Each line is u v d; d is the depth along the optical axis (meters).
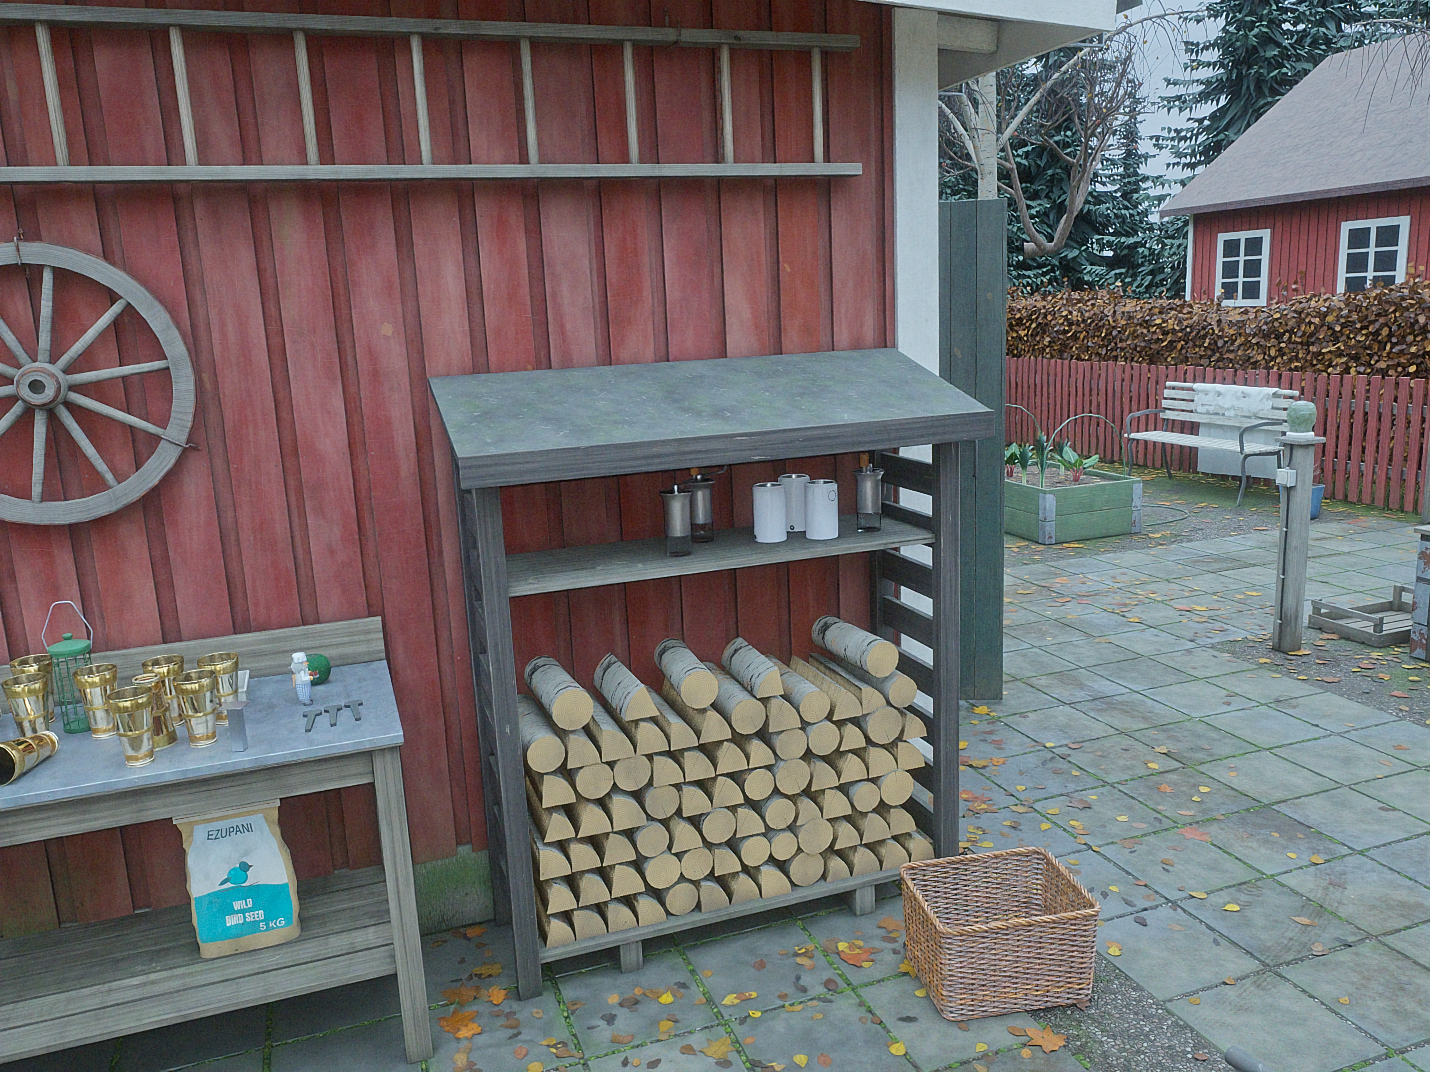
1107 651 5.404
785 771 3.060
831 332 3.331
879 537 3.077
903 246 3.316
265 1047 2.742
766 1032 2.712
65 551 2.732
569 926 2.953
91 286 2.648
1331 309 9.412
